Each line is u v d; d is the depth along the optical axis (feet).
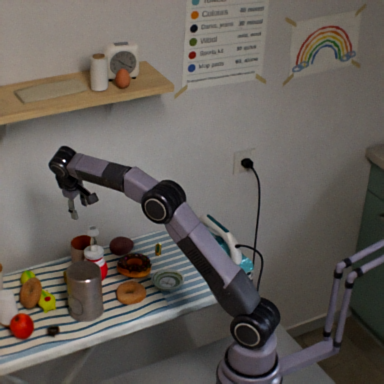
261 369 5.742
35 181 7.446
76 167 5.741
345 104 8.962
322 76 8.563
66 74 6.998
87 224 8.024
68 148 5.867
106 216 8.092
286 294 10.227
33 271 7.265
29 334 6.384
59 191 7.643
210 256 5.514
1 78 6.722
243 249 9.368
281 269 9.911
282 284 10.078
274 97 8.379
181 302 6.968
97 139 7.552
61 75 6.975
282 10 7.832
